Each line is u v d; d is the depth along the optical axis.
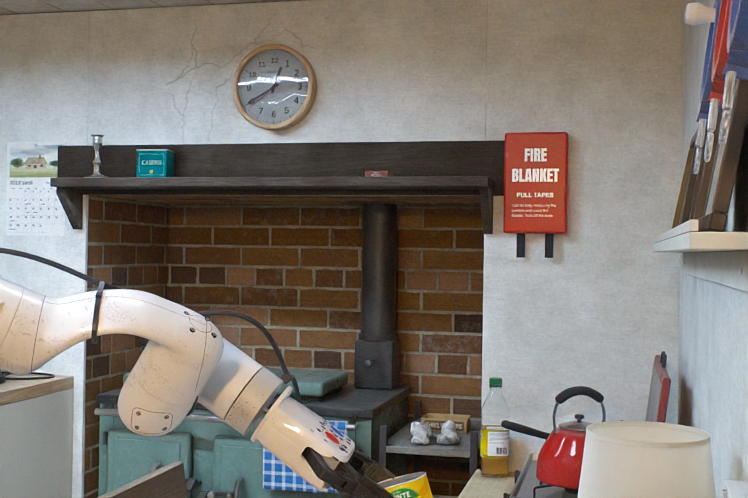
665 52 2.771
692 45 2.371
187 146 3.106
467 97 2.907
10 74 3.279
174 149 3.117
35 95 3.255
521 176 2.825
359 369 3.442
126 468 3.164
